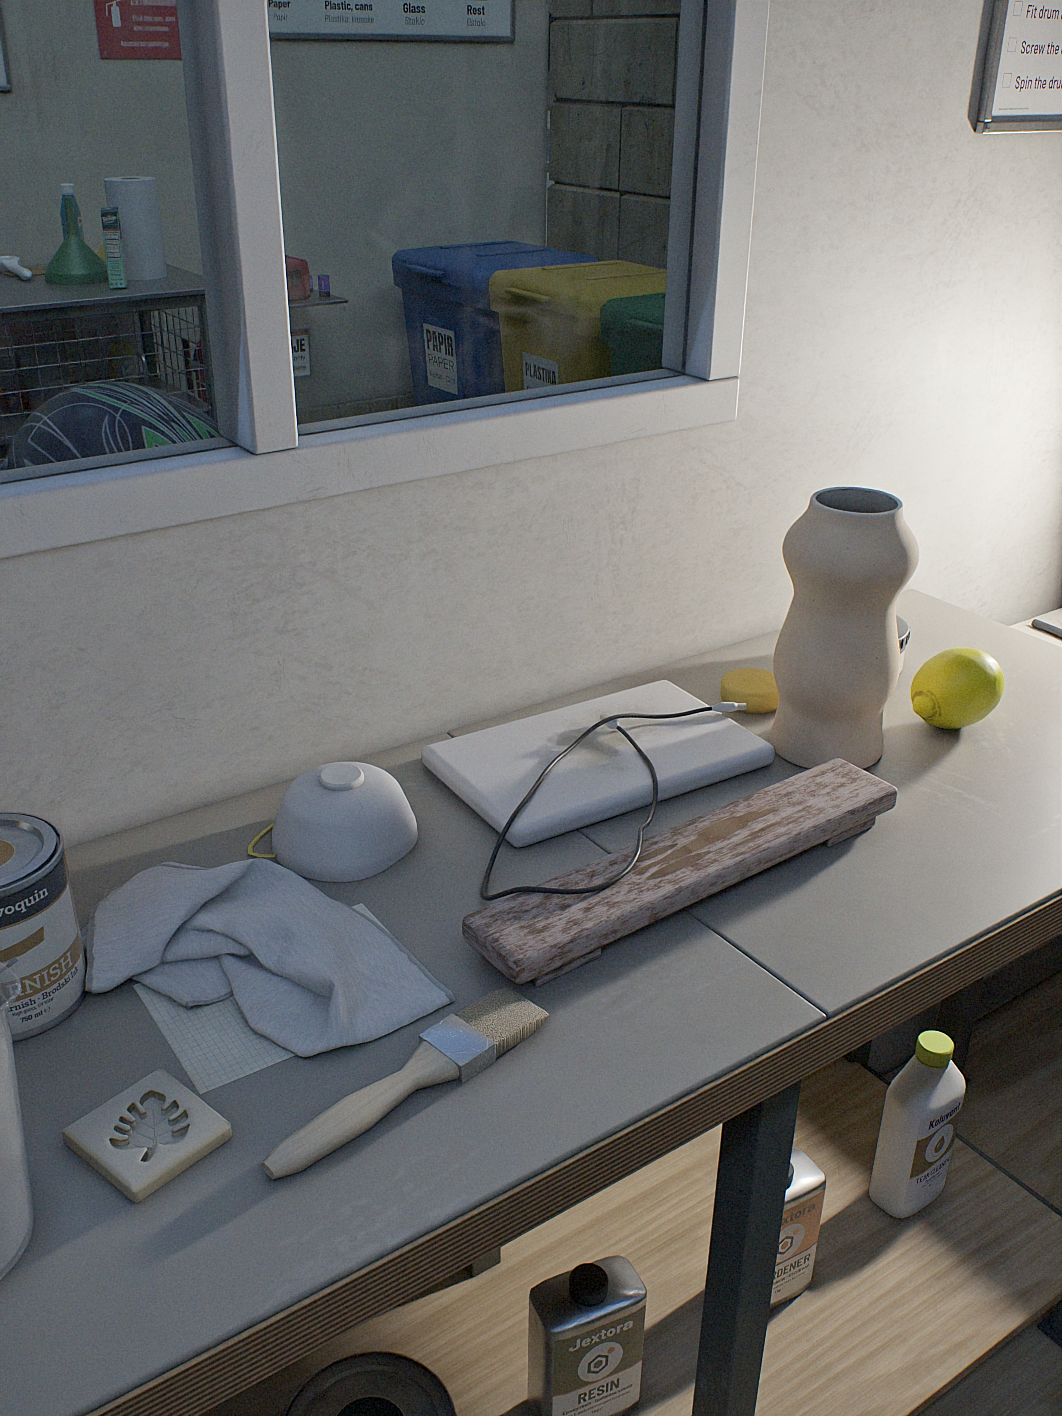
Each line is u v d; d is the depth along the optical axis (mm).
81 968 876
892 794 1078
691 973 913
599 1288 1253
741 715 1270
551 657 1284
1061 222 1484
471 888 1003
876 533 1075
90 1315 661
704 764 1137
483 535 1179
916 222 1348
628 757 1147
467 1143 769
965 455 1546
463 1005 880
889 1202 1561
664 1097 804
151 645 1031
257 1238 705
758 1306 1047
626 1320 1266
